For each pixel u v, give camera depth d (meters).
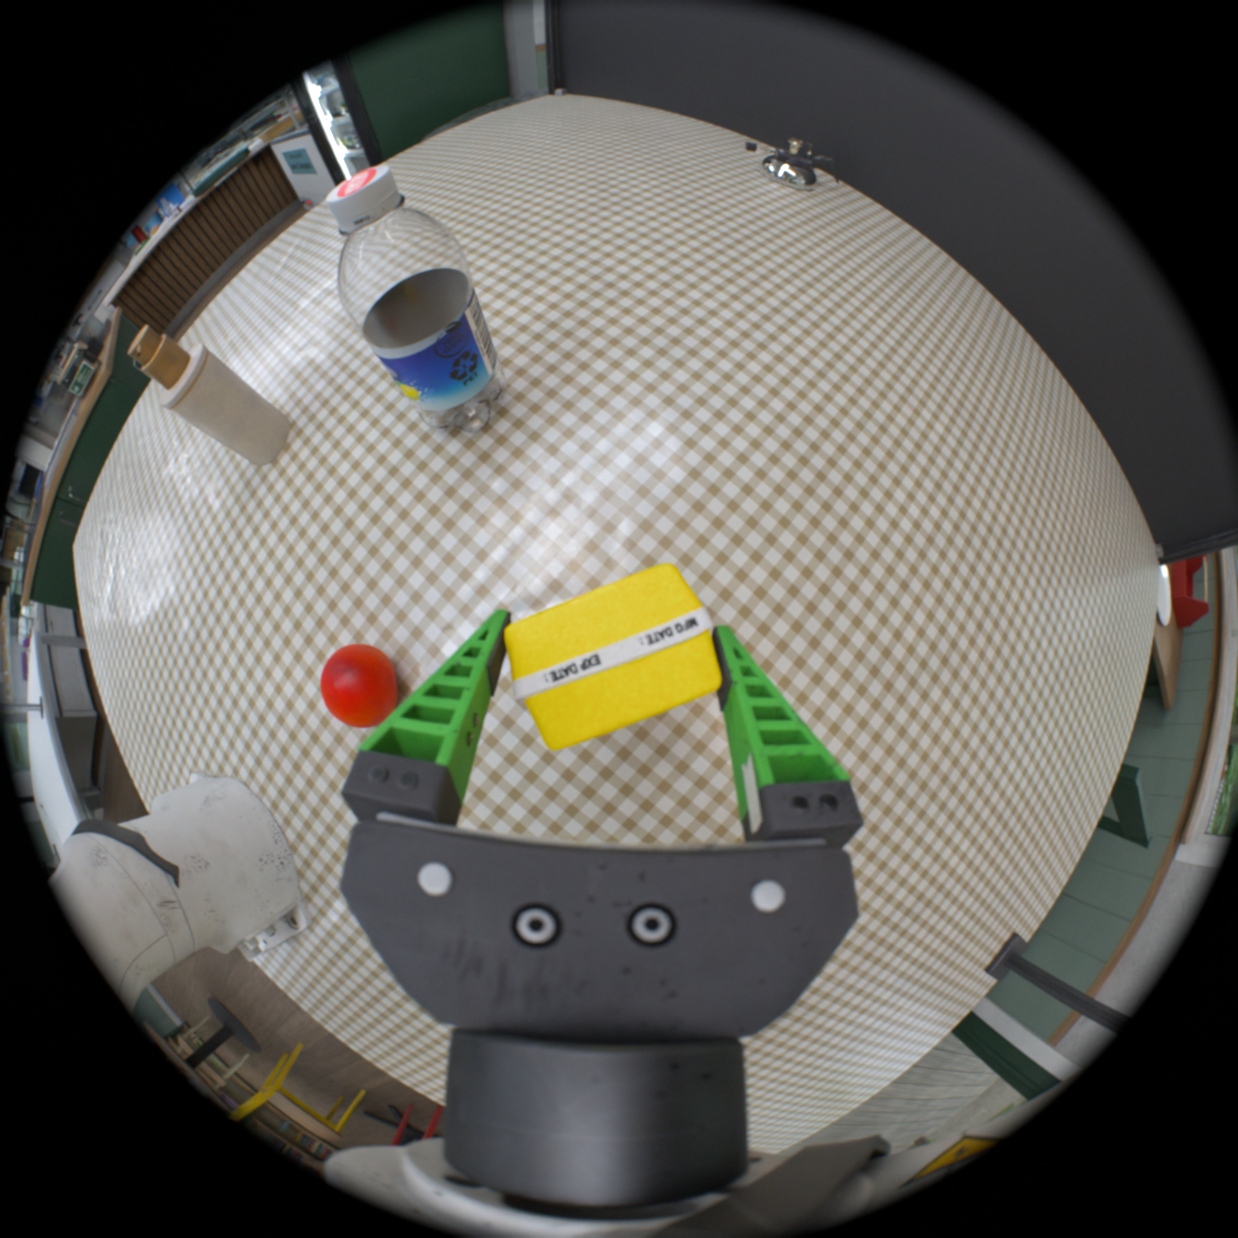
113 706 0.260
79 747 0.798
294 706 0.282
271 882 0.233
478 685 0.112
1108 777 0.307
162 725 0.268
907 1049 0.265
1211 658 0.346
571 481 0.306
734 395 0.319
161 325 1.075
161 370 0.132
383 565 0.295
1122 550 0.339
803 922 0.060
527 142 0.359
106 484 0.284
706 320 0.326
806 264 0.342
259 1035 0.884
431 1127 0.702
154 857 0.127
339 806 0.276
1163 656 0.483
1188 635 0.489
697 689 0.128
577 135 0.364
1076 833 0.298
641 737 0.292
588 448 0.309
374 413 0.306
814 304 0.335
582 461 0.308
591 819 0.286
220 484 0.295
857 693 0.301
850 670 0.303
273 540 0.293
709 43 0.179
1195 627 0.457
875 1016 0.272
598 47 0.235
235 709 0.277
